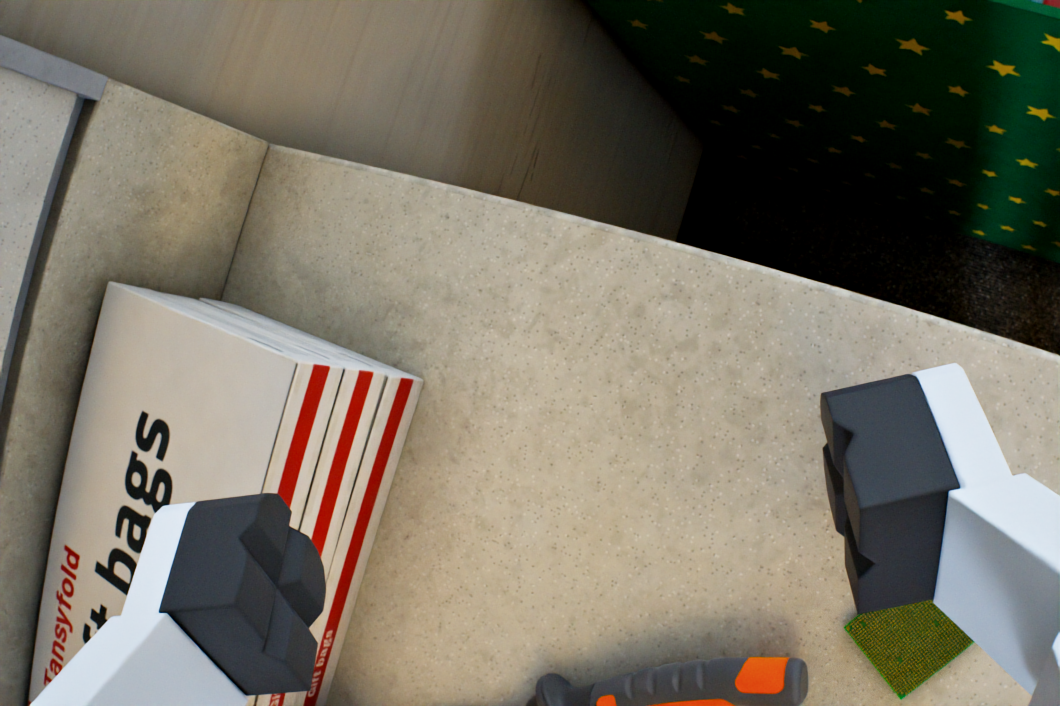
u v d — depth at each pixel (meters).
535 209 0.426
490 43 0.691
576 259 0.415
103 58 0.402
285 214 0.488
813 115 0.870
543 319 0.418
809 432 0.364
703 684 0.344
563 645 0.399
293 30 0.510
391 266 0.456
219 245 0.488
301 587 0.102
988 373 0.335
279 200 0.491
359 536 0.431
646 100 0.980
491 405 0.425
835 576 0.353
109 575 0.397
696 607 0.376
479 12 0.665
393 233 0.457
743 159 1.165
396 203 0.458
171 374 0.389
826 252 1.201
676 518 0.384
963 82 0.635
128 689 0.083
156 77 0.435
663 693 0.351
